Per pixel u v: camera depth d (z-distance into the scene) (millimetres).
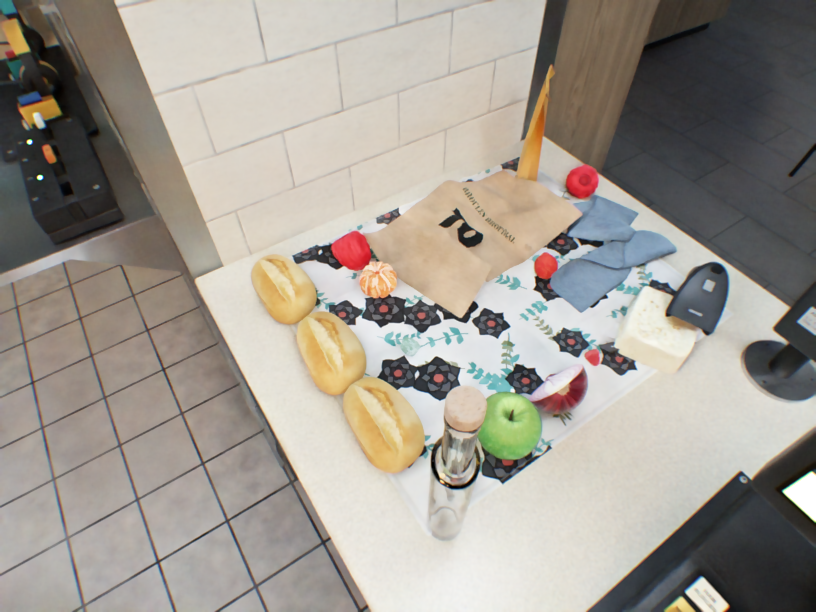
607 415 647
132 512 1451
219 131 665
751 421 639
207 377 1737
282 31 624
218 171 703
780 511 365
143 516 1445
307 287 722
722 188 2376
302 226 861
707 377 681
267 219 809
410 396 665
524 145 925
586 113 1374
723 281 641
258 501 1473
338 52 685
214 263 804
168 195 682
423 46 756
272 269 729
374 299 769
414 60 763
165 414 1649
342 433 633
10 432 1607
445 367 692
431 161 933
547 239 831
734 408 651
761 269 2045
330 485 592
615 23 1194
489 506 576
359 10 662
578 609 510
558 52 1151
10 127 942
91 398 1686
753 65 3170
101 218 763
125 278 2029
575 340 720
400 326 737
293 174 779
